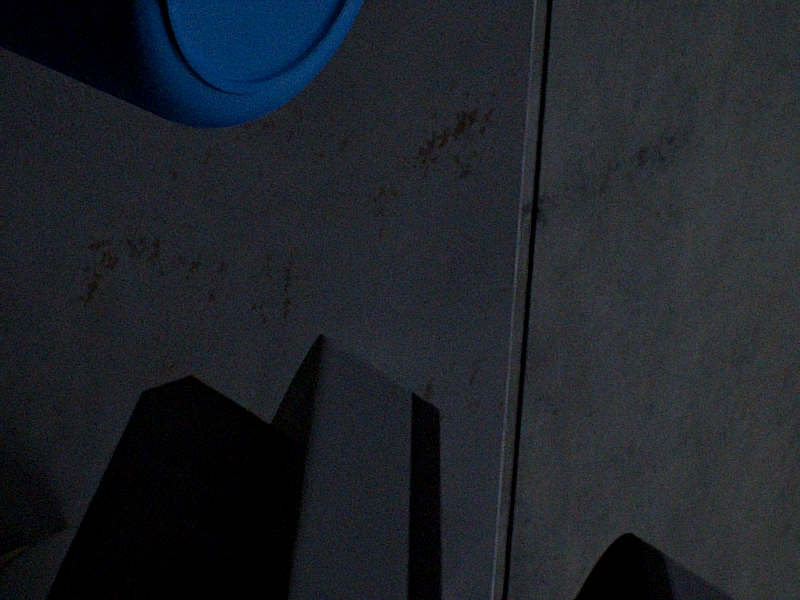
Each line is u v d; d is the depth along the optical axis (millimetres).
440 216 490
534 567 1968
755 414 2169
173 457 92
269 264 454
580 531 2004
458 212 494
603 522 2028
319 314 471
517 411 1868
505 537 1916
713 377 2083
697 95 1895
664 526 2114
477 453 532
